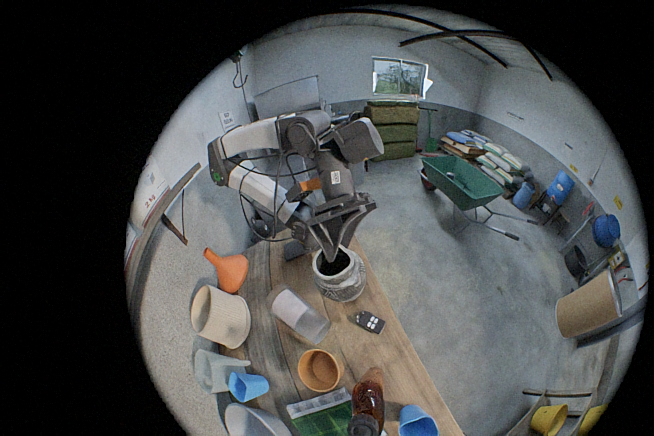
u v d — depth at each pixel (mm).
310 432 183
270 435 157
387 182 2089
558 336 957
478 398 808
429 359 1010
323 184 224
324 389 224
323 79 1032
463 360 990
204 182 311
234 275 358
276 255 441
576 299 814
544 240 1679
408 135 2148
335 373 281
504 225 1747
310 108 992
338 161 211
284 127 138
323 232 238
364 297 382
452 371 952
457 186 1192
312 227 239
